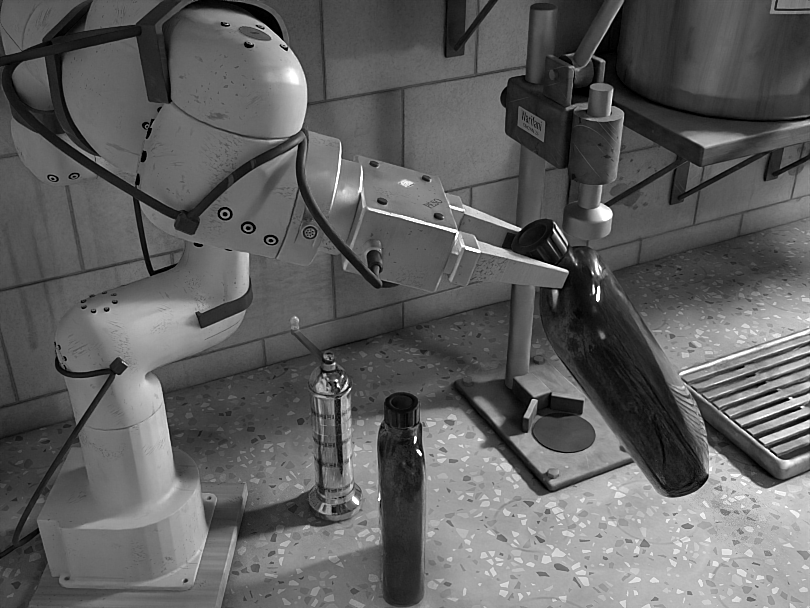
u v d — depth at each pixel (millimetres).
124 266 1139
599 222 991
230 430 1182
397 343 1338
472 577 988
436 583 982
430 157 1258
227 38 523
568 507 1072
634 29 1144
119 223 1112
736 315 1396
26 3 660
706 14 1056
